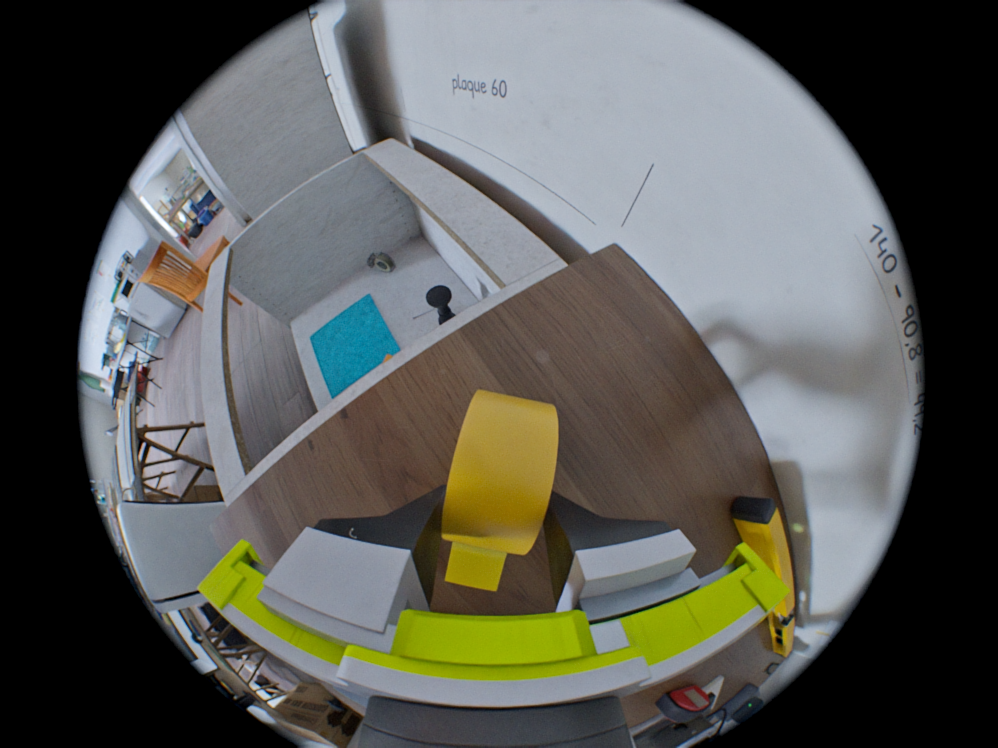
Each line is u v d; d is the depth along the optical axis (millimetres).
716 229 133
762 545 124
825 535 80
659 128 106
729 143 71
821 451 103
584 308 214
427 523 79
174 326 1160
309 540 52
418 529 72
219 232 1612
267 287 489
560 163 218
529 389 194
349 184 434
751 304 141
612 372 199
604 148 163
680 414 190
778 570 98
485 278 522
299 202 380
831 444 89
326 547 52
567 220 280
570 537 68
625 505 170
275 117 176
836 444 83
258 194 315
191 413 1002
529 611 145
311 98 196
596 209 230
